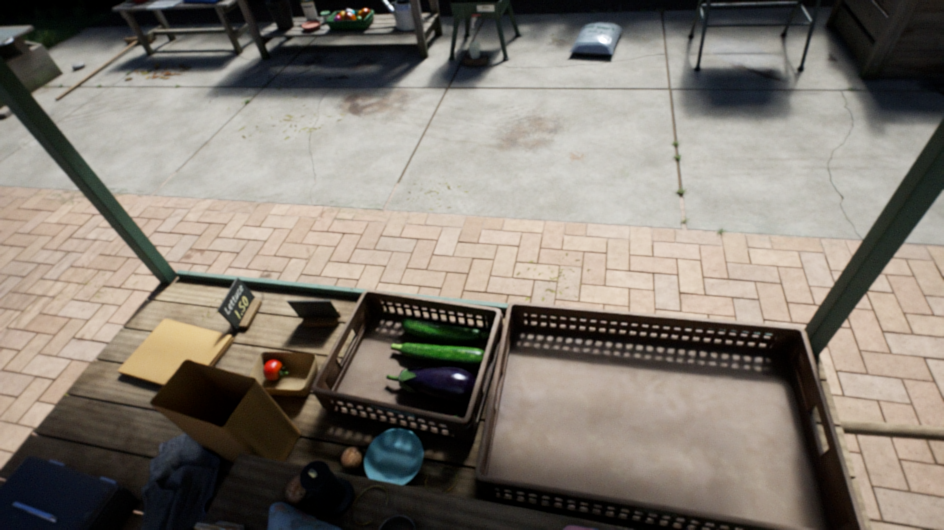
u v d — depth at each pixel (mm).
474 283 2349
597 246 2435
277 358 1129
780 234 2366
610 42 3823
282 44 4772
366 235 2672
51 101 4397
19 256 2864
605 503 787
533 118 3334
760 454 891
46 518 862
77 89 4528
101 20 5907
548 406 998
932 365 1827
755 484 857
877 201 2453
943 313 1974
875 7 3208
